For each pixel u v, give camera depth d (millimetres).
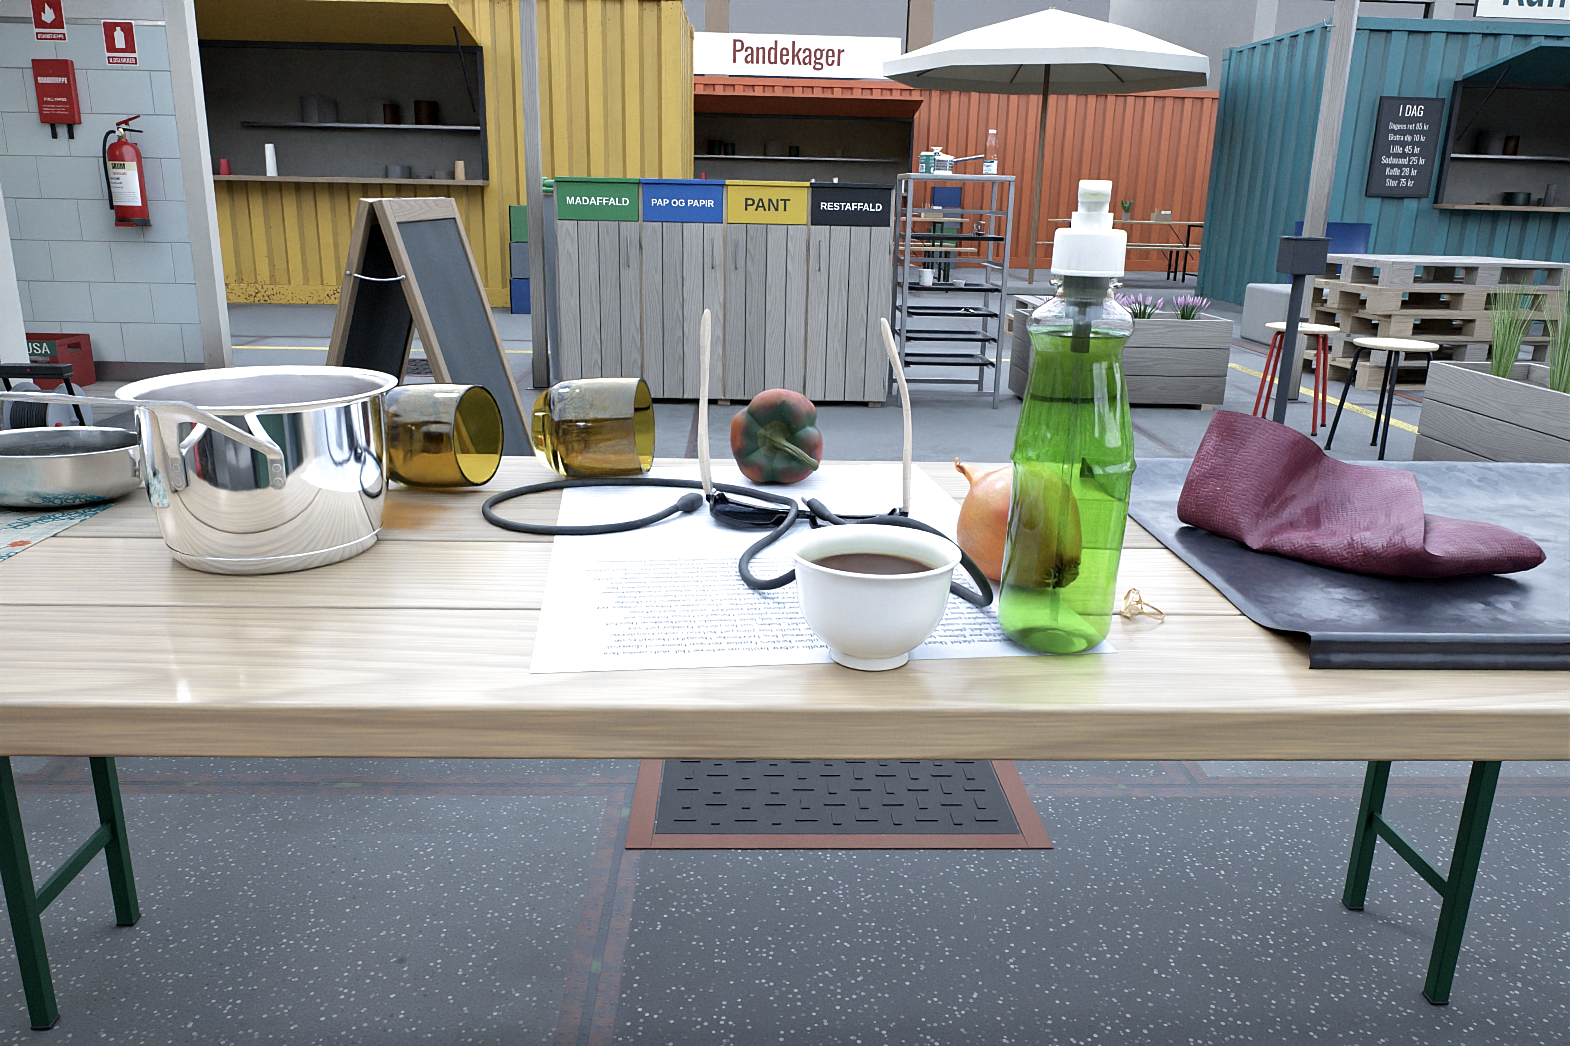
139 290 5657
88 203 5533
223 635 577
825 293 5347
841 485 903
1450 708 526
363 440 681
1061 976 1505
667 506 832
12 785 1291
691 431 4882
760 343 5403
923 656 571
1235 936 1594
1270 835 1853
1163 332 5546
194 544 656
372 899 1633
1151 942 1578
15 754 506
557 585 661
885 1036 1390
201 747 508
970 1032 1400
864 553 592
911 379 5895
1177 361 5589
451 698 512
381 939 1547
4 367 3869
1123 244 527
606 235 5238
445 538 746
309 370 762
